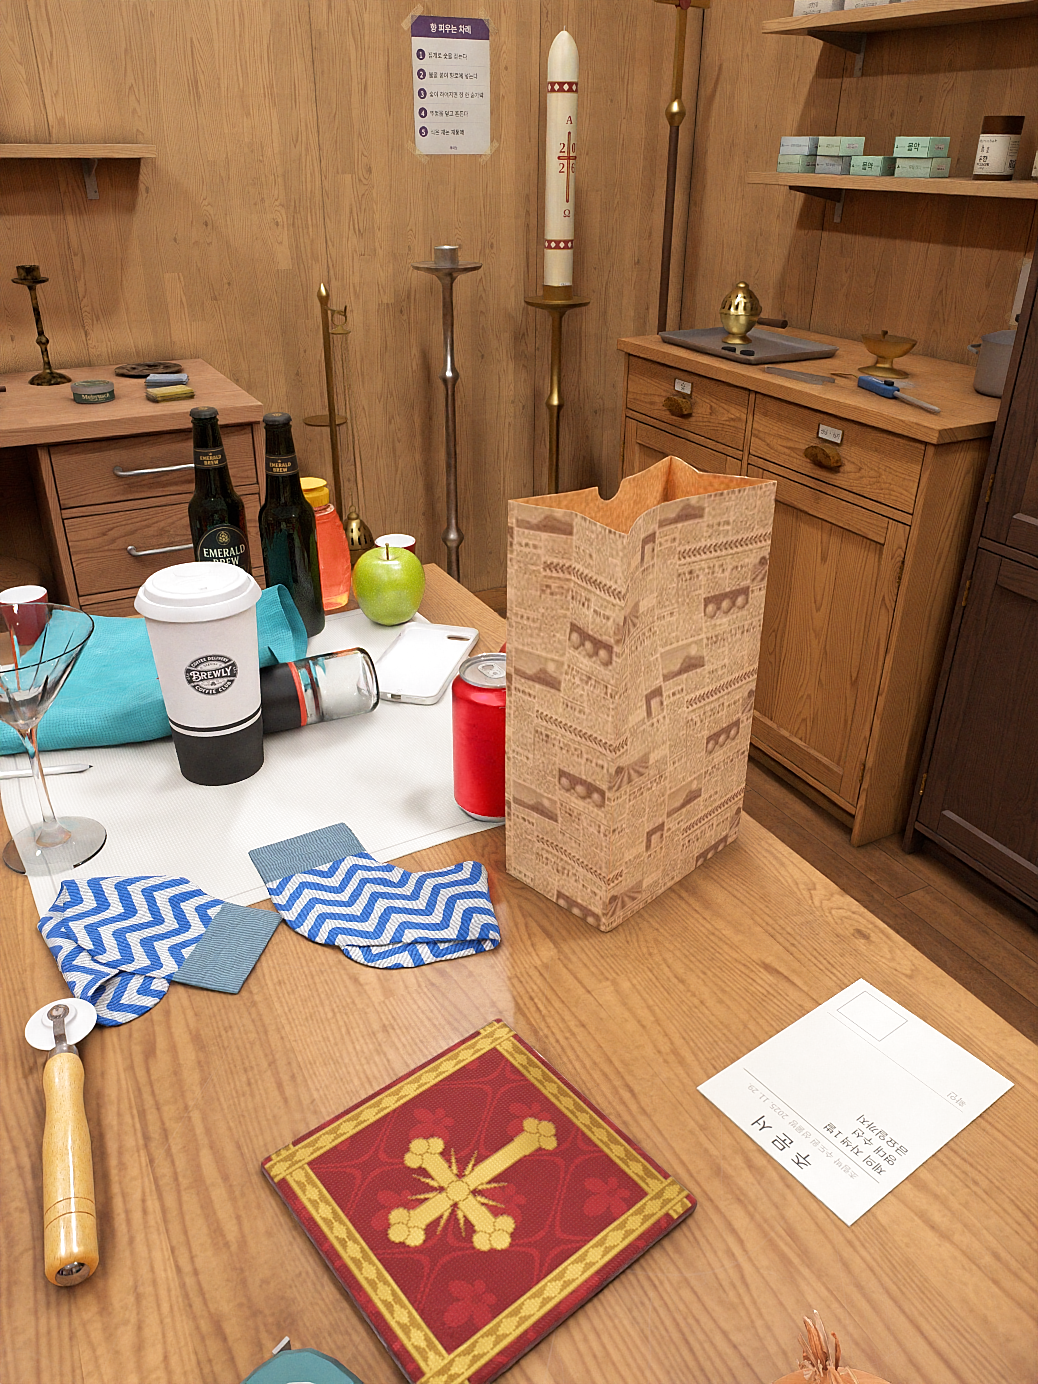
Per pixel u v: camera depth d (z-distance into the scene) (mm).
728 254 2948
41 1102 578
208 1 2301
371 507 2989
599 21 2712
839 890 747
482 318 2905
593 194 2903
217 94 2383
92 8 2211
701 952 689
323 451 2853
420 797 848
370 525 3011
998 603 1884
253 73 2399
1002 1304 481
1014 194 1930
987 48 2128
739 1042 620
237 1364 455
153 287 2489
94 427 2020
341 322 2729
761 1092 586
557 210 2635
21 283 2200
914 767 2207
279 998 650
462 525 3151
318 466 2864
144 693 907
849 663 2144
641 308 3124
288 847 782
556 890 728
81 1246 481
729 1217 519
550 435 2927
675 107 2657
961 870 2137
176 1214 519
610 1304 480
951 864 2158
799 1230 513
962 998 653
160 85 2325
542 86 2714
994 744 1959
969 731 2005
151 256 2459
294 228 2580
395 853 781
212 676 808
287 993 653
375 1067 602
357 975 668
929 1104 580
